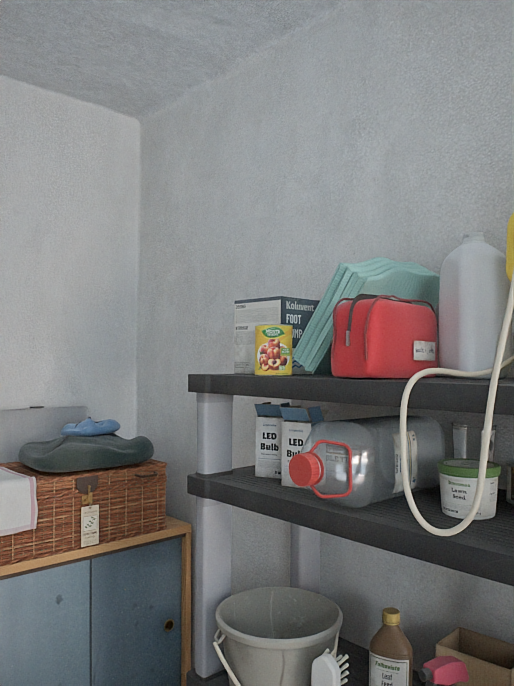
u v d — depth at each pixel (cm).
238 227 181.9
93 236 213.9
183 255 203.5
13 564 152.5
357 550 144.2
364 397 91.8
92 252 213.5
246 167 179.8
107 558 174.4
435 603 127.6
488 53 120.1
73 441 174.4
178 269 205.8
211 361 189.6
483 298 97.5
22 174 196.1
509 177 117.1
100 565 172.7
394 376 94.9
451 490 92.2
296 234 162.2
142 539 180.1
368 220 144.0
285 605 127.3
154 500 184.4
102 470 175.3
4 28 162.6
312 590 145.3
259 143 175.3
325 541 151.6
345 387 94.7
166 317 210.7
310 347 109.9
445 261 103.7
